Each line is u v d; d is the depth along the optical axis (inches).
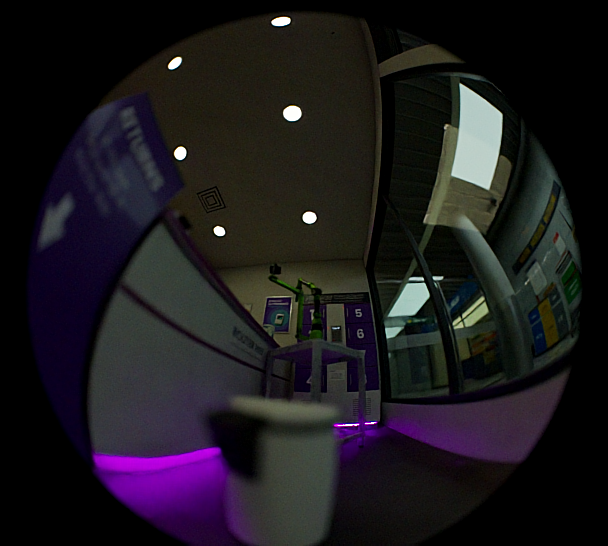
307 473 7.44
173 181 16.42
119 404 7.79
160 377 15.29
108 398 6.66
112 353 9.14
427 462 15.52
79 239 4.97
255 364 45.75
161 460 10.12
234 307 36.86
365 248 111.42
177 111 34.36
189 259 23.23
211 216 94.15
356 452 31.37
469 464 7.20
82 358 4.79
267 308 109.58
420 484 9.49
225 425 7.19
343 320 81.98
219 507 6.54
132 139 6.89
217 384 27.46
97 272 7.72
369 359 69.75
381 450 29.63
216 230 103.21
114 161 6.11
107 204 7.48
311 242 112.30
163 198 15.46
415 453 21.76
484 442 8.01
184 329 21.49
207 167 66.60
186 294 22.57
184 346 21.04
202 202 84.17
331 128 52.64
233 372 33.87
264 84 33.54
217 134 52.16
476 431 11.38
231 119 46.83
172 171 15.65
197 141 52.81
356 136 54.43
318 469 7.93
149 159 10.99
